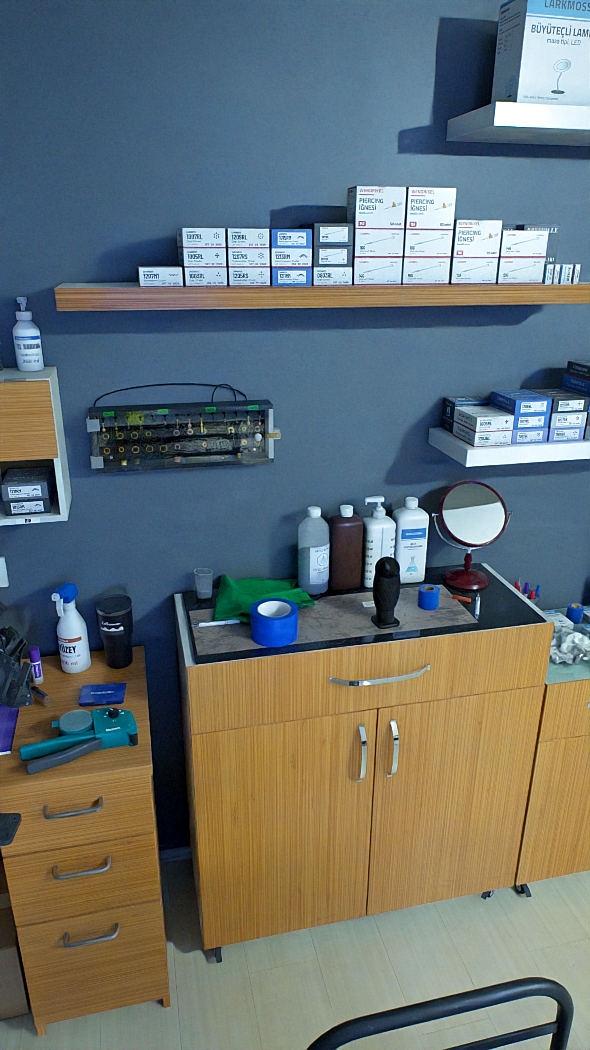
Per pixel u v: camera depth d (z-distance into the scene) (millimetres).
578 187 1786
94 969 1691
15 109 1460
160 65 1489
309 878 1897
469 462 1732
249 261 1467
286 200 1641
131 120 1513
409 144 1658
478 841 1995
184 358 1717
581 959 1951
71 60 1451
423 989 1870
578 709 1898
